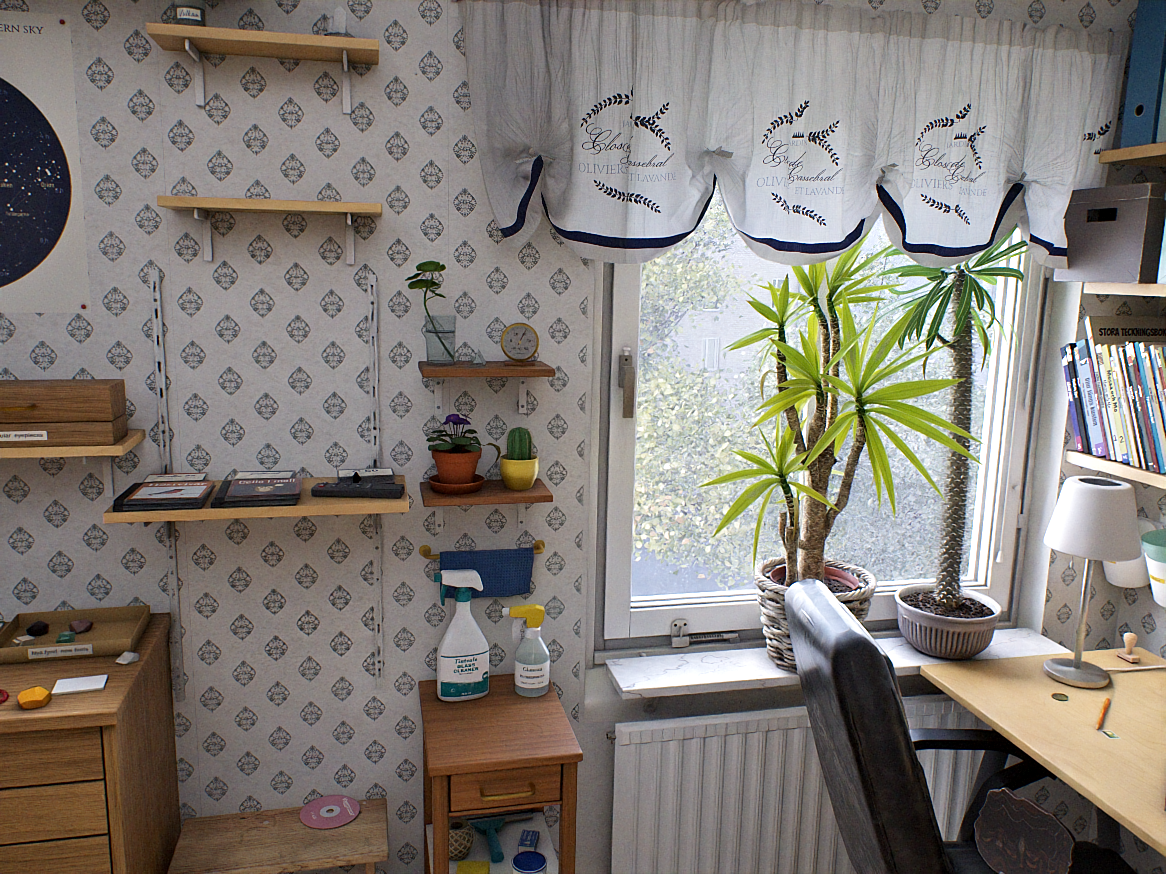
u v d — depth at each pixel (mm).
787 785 2148
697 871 2129
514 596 2004
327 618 1921
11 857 1459
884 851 1450
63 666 1586
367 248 1806
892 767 1424
